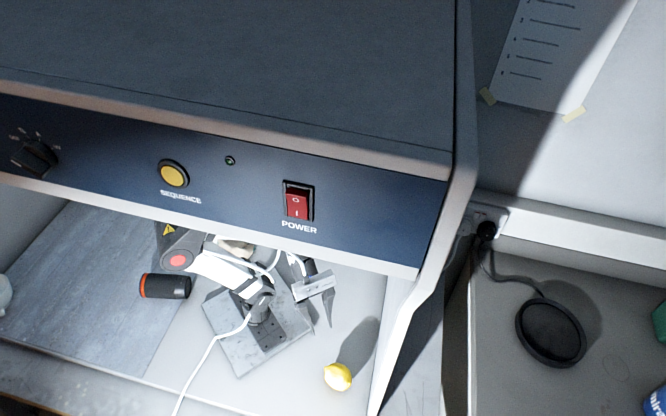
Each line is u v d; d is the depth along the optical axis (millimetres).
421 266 403
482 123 952
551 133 926
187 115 330
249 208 389
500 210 1044
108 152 382
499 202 1051
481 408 897
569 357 971
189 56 393
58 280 1047
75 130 371
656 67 777
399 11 496
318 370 932
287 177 348
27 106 365
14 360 929
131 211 443
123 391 899
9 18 432
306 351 961
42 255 1096
